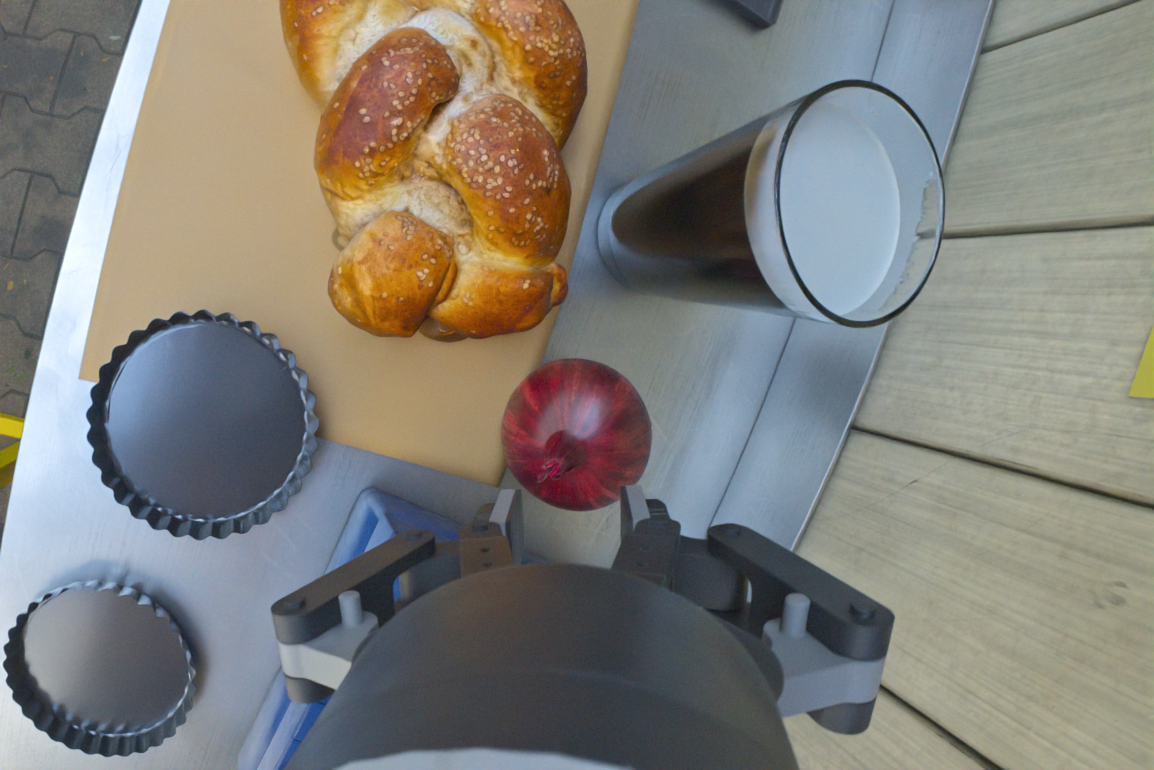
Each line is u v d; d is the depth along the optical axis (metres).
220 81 0.277
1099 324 0.145
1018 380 0.176
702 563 0.139
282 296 0.315
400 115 0.223
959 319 0.206
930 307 0.222
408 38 0.213
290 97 0.280
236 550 0.362
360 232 0.259
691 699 0.056
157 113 0.283
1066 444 0.155
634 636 0.065
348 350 0.324
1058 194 0.160
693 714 0.054
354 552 0.316
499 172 0.229
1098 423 0.144
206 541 0.360
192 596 0.372
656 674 0.059
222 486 0.348
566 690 0.057
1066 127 0.155
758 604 0.119
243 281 0.313
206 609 0.374
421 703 0.063
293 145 0.288
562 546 0.359
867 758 0.214
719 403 0.327
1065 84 0.154
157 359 0.324
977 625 0.180
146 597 0.369
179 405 0.332
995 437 0.185
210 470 0.345
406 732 0.059
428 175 0.251
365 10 0.227
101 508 0.354
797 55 0.254
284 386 0.328
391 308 0.266
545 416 0.277
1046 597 0.155
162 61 0.274
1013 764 0.152
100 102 1.010
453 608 0.082
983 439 0.190
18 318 1.147
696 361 0.319
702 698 0.056
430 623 0.082
